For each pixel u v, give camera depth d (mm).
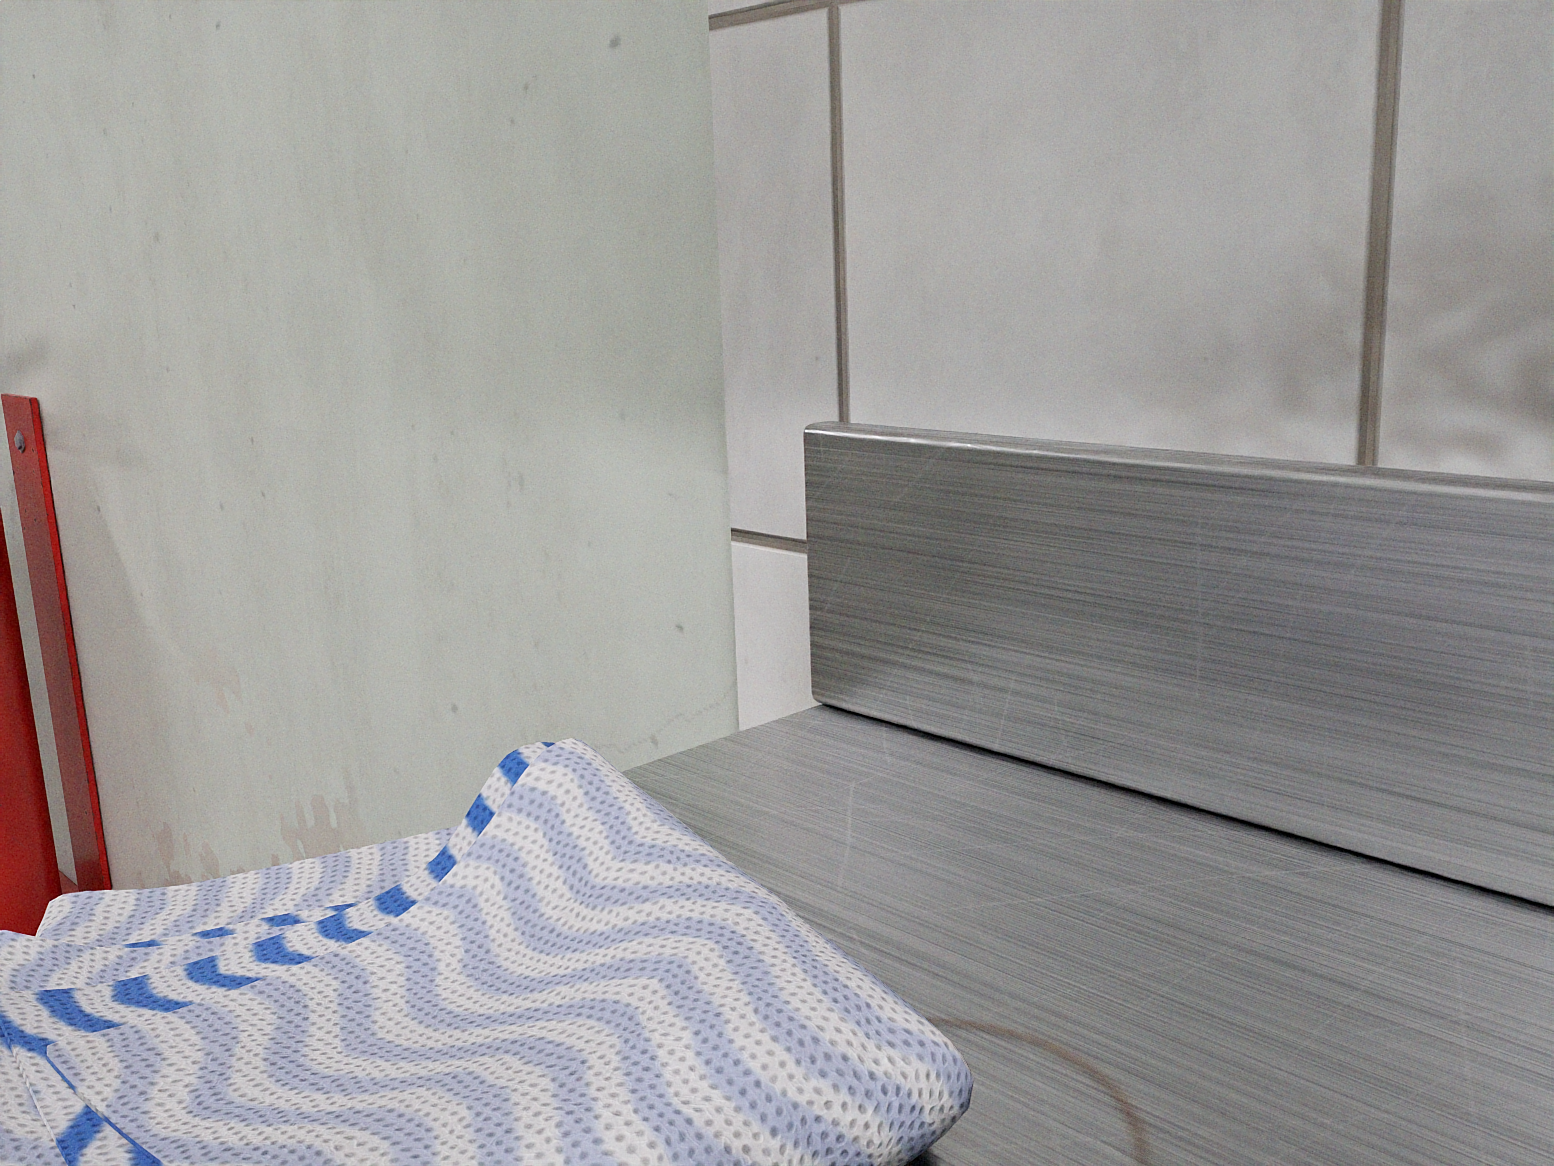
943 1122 197
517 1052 195
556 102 482
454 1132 175
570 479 516
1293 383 308
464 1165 169
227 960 238
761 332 423
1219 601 310
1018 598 349
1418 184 282
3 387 973
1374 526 282
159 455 794
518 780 261
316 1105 188
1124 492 322
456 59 520
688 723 492
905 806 333
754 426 432
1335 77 289
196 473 761
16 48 839
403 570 618
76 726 974
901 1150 192
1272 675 304
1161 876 292
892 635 382
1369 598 285
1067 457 331
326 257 616
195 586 791
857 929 274
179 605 813
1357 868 293
